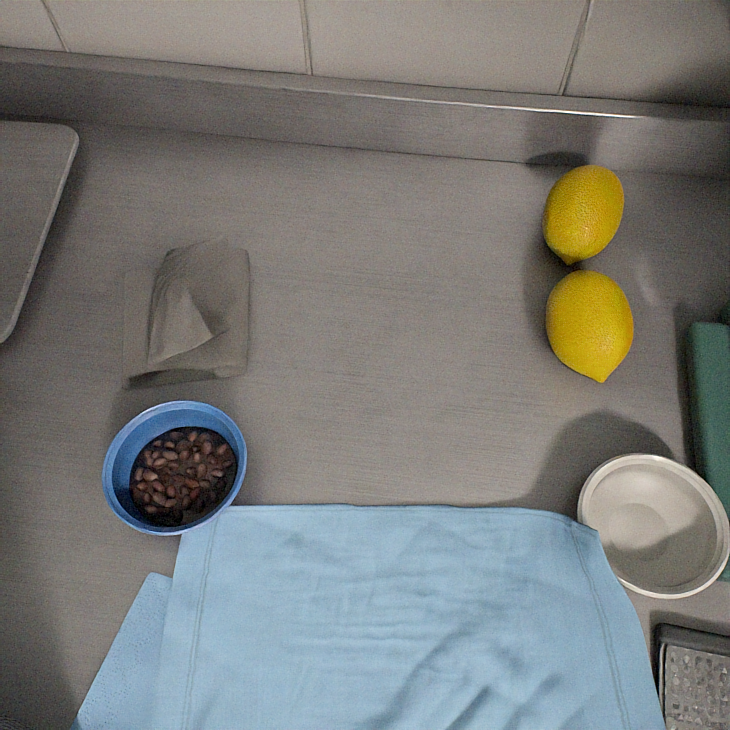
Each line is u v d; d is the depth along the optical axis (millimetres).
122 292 545
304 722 405
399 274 552
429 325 530
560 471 477
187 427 477
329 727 404
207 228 573
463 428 491
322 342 524
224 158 608
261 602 436
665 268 552
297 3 516
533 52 528
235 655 422
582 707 410
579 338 473
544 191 588
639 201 582
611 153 580
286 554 450
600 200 515
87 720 410
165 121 613
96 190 592
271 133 608
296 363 516
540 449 484
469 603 436
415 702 410
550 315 492
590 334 470
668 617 434
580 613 431
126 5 537
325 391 505
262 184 594
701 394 482
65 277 552
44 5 549
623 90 548
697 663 417
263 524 459
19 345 524
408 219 577
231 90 571
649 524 454
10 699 416
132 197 588
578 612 431
